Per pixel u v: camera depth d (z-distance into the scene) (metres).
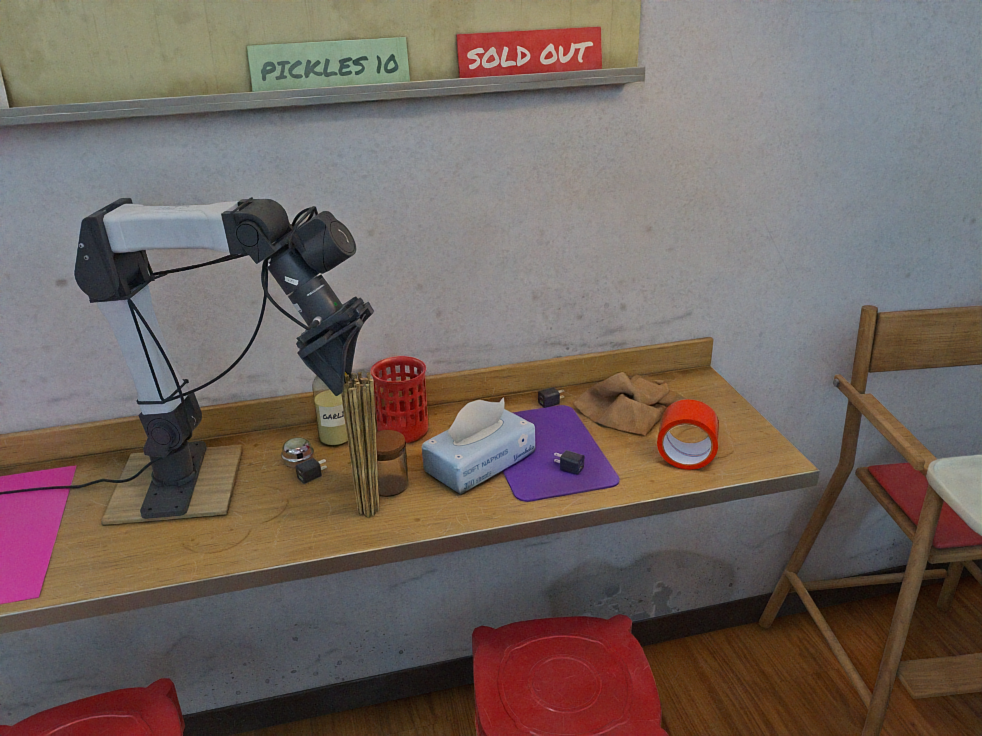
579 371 1.711
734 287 1.734
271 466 1.493
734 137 1.586
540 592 1.976
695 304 1.729
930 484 1.471
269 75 1.316
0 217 1.339
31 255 1.375
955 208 1.781
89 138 1.320
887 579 2.117
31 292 1.400
